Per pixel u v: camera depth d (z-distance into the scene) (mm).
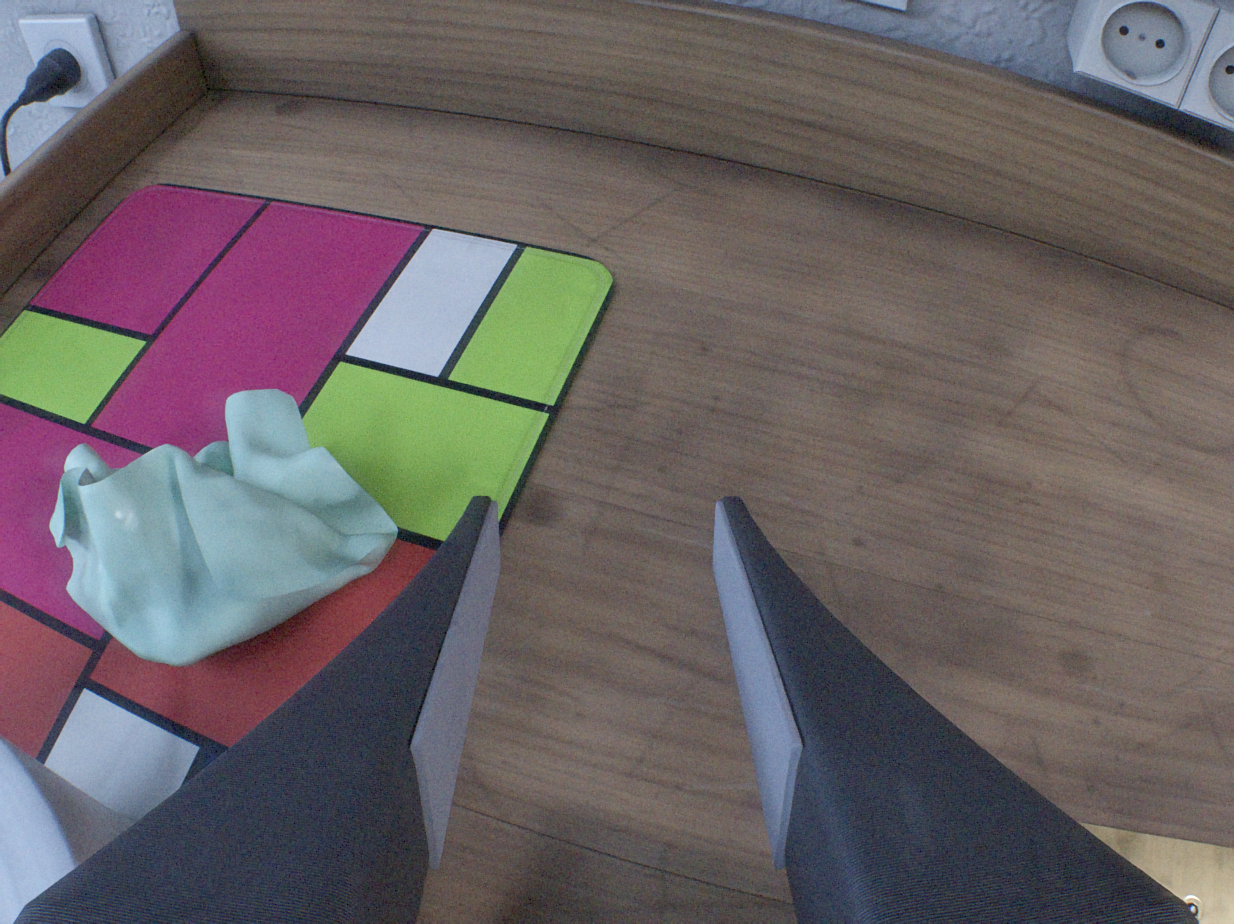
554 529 331
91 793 258
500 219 440
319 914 66
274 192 456
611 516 335
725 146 467
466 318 394
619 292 409
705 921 248
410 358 379
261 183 462
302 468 287
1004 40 389
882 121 424
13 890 144
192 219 441
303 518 283
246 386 369
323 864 72
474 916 247
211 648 276
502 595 314
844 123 433
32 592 303
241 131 497
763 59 419
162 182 467
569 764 278
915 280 421
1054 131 392
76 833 161
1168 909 62
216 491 263
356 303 400
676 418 364
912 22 400
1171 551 329
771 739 104
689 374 379
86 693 280
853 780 85
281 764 85
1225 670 295
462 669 121
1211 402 381
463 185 458
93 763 265
